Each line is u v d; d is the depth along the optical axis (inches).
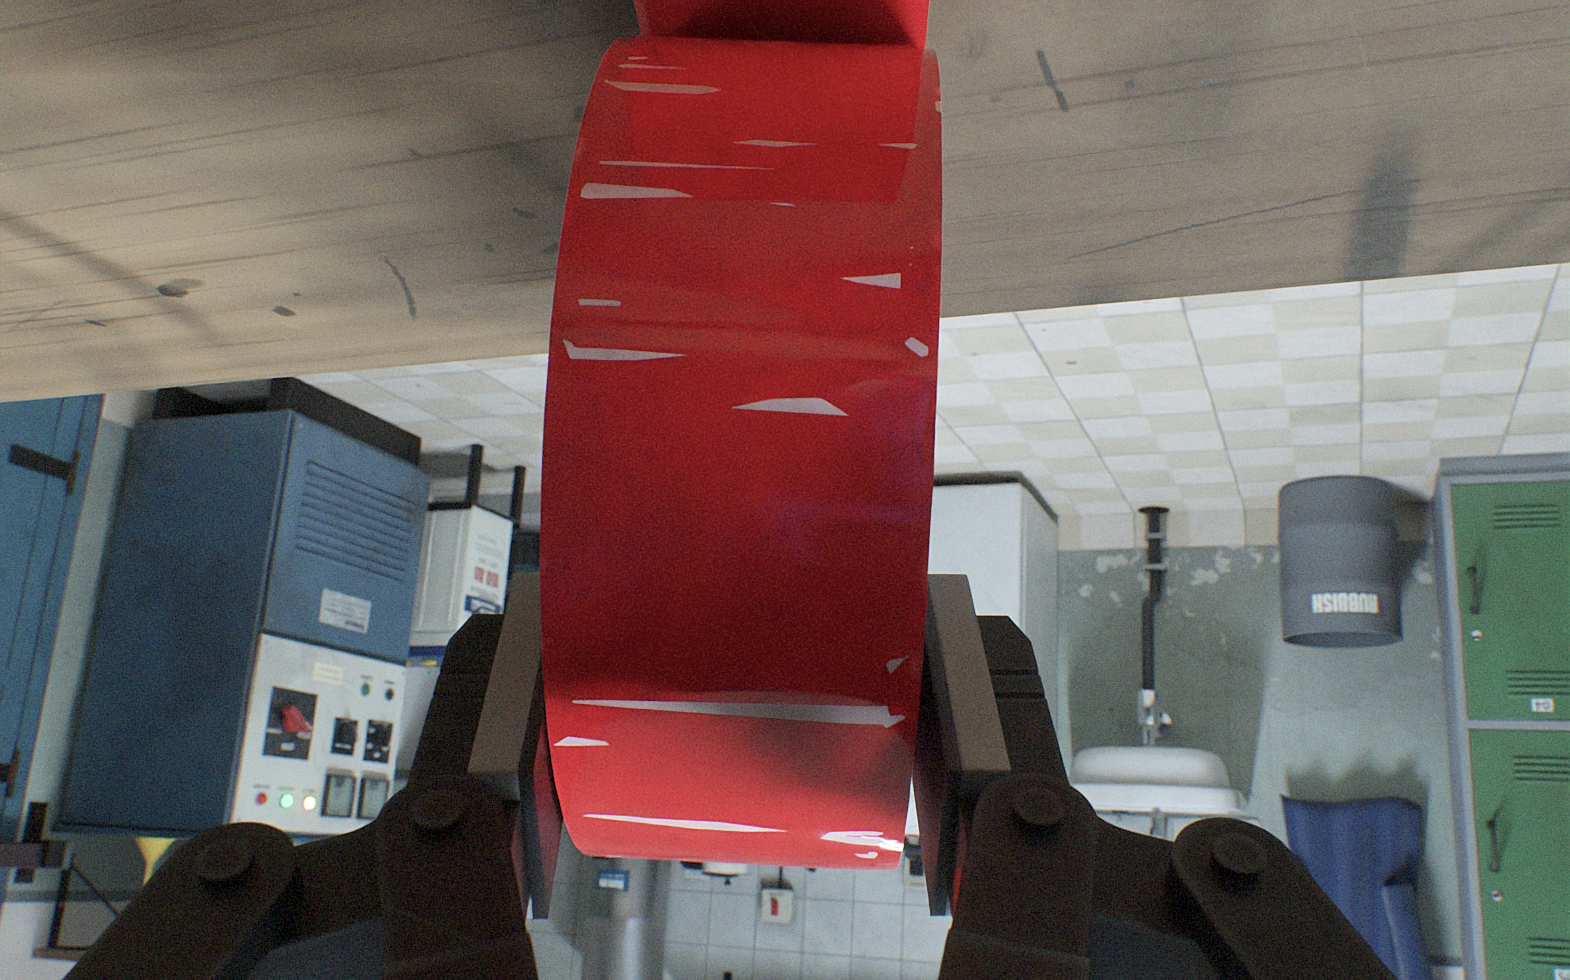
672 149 5.90
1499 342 104.23
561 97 8.37
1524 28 7.20
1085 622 158.18
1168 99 8.04
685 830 6.40
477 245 10.52
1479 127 8.16
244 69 8.25
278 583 121.48
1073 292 10.79
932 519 145.32
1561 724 122.71
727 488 5.51
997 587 140.91
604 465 5.51
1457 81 7.71
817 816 6.21
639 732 5.88
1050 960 4.59
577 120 8.63
